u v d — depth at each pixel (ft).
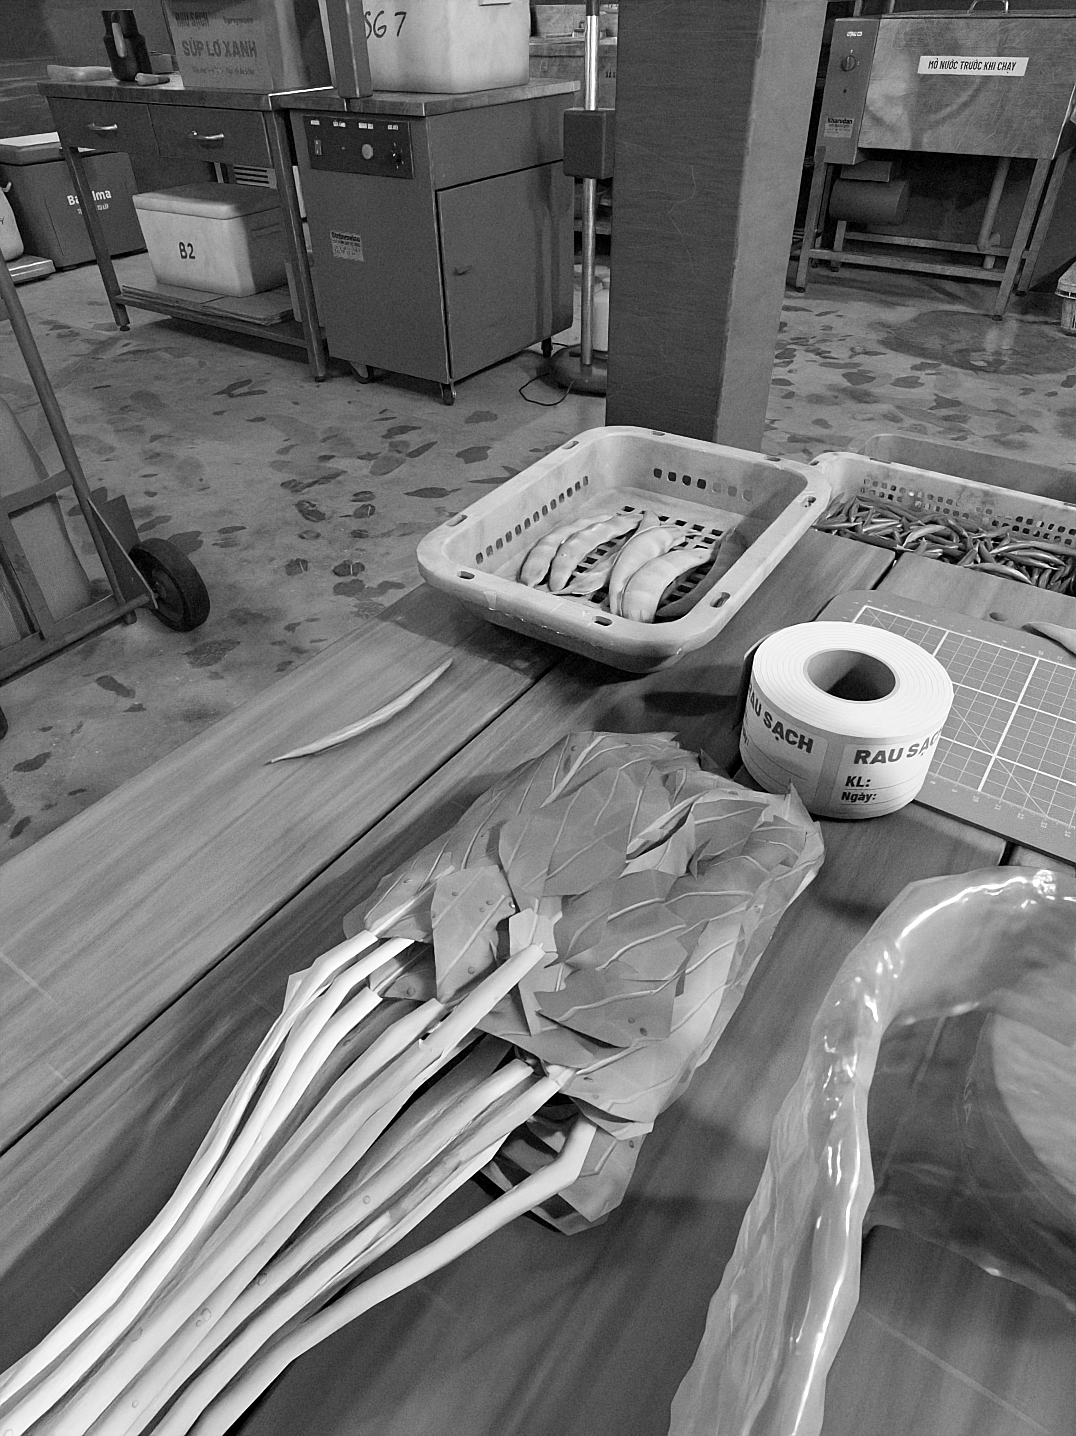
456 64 7.698
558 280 9.730
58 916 1.239
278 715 1.574
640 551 1.854
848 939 1.185
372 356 9.309
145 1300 0.721
